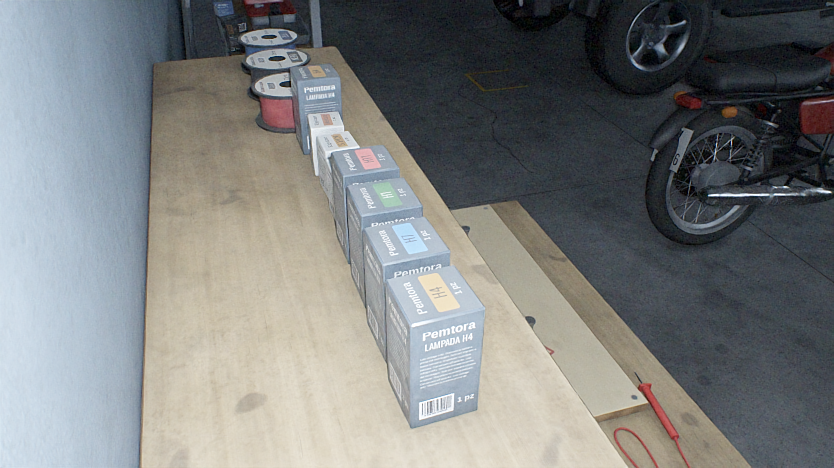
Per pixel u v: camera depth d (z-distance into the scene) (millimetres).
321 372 498
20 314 258
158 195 719
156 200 710
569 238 3024
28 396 252
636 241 3006
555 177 3513
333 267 609
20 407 242
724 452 929
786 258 2898
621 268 2832
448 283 438
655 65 4386
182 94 964
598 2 3966
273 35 1048
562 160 3679
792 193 2731
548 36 5611
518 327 541
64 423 291
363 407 469
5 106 283
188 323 543
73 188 382
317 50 1136
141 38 961
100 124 505
